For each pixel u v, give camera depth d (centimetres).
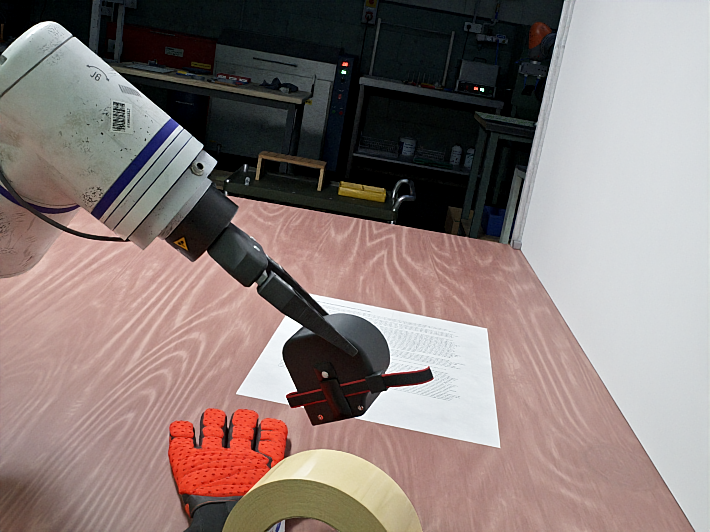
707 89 100.4
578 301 139.9
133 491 73.9
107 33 704.6
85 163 64.1
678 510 87.5
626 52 137.2
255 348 110.4
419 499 80.8
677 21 115.1
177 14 762.7
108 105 64.3
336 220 192.7
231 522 57.6
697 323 91.7
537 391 112.7
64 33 65.3
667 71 115.7
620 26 143.5
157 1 760.6
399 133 781.6
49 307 112.0
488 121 467.3
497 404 106.2
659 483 92.7
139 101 66.4
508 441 96.4
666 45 118.0
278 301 66.8
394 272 158.1
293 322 122.3
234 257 67.4
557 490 87.2
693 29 108.5
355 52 765.1
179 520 70.9
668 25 118.6
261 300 129.5
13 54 62.0
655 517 85.2
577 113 163.5
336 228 185.0
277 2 756.9
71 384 91.6
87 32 769.7
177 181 65.8
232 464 75.2
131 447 81.0
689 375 91.4
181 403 91.7
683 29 112.2
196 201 67.8
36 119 62.9
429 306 141.2
